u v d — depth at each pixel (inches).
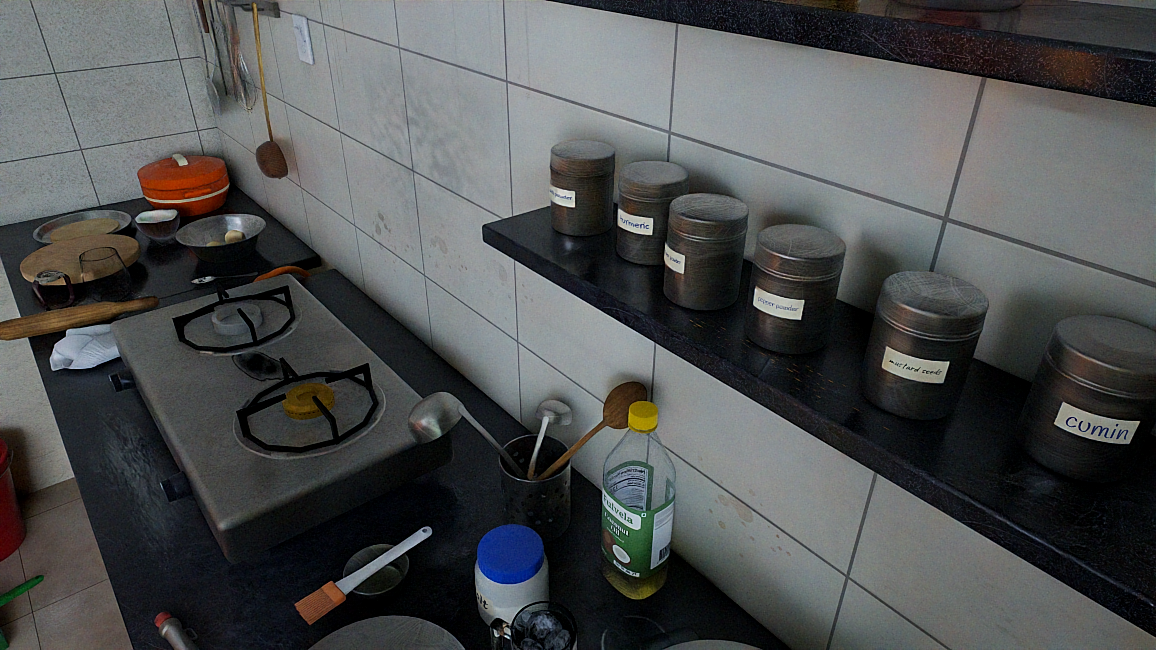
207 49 79.95
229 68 73.60
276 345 49.78
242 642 35.22
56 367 55.03
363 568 36.97
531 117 37.82
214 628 35.88
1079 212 19.85
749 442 32.85
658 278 27.96
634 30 30.34
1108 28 14.71
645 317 25.53
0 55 72.54
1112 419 17.38
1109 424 17.46
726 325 24.98
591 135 34.58
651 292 26.99
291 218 75.70
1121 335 17.83
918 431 20.15
